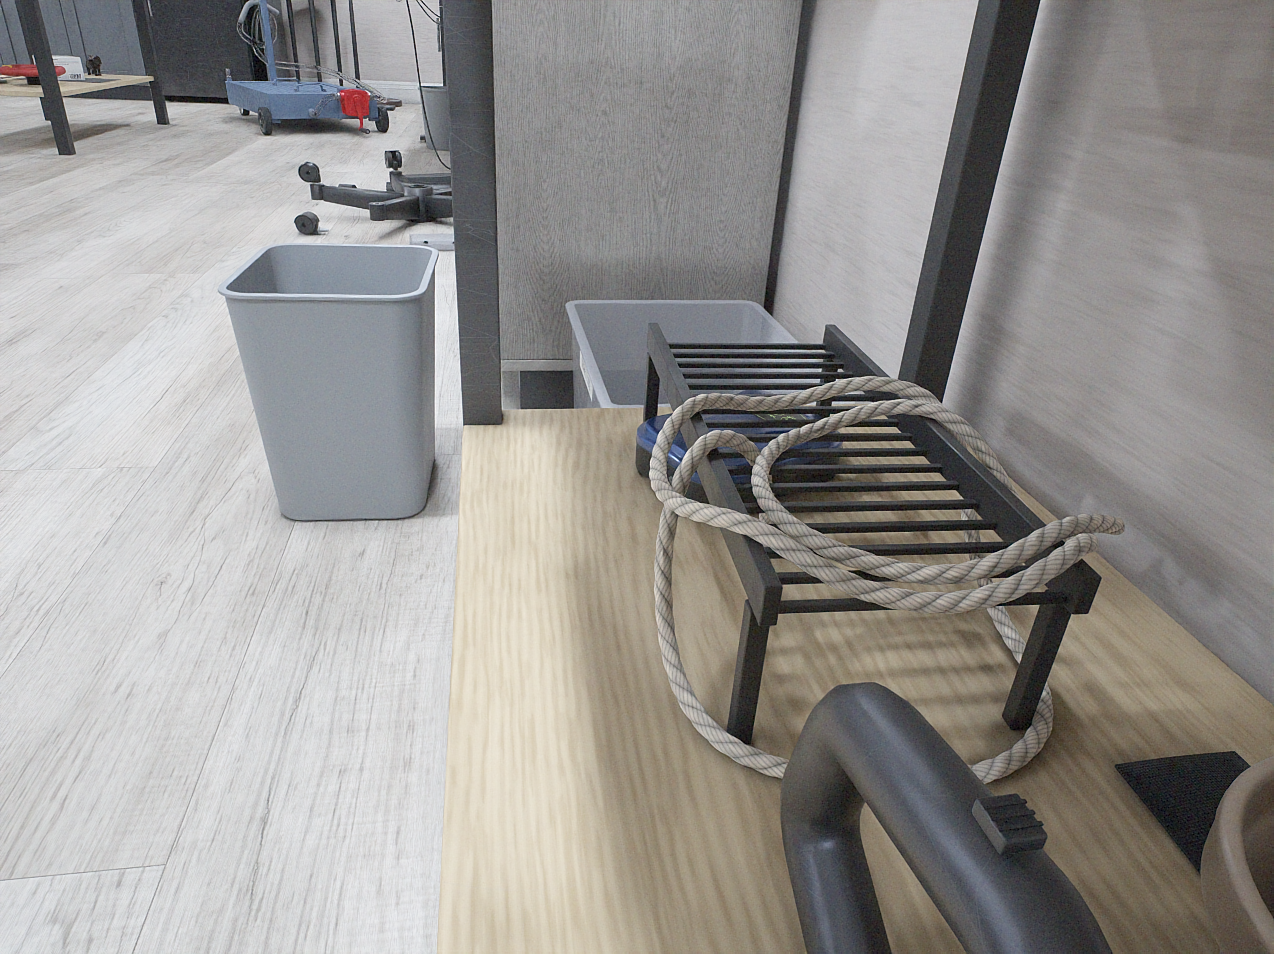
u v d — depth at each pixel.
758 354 0.622
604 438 0.673
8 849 0.588
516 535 0.539
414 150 3.807
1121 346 0.576
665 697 0.414
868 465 0.466
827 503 0.426
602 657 0.439
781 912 0.315
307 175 2.376
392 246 1.042
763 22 1.082
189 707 0.715
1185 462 0.525
